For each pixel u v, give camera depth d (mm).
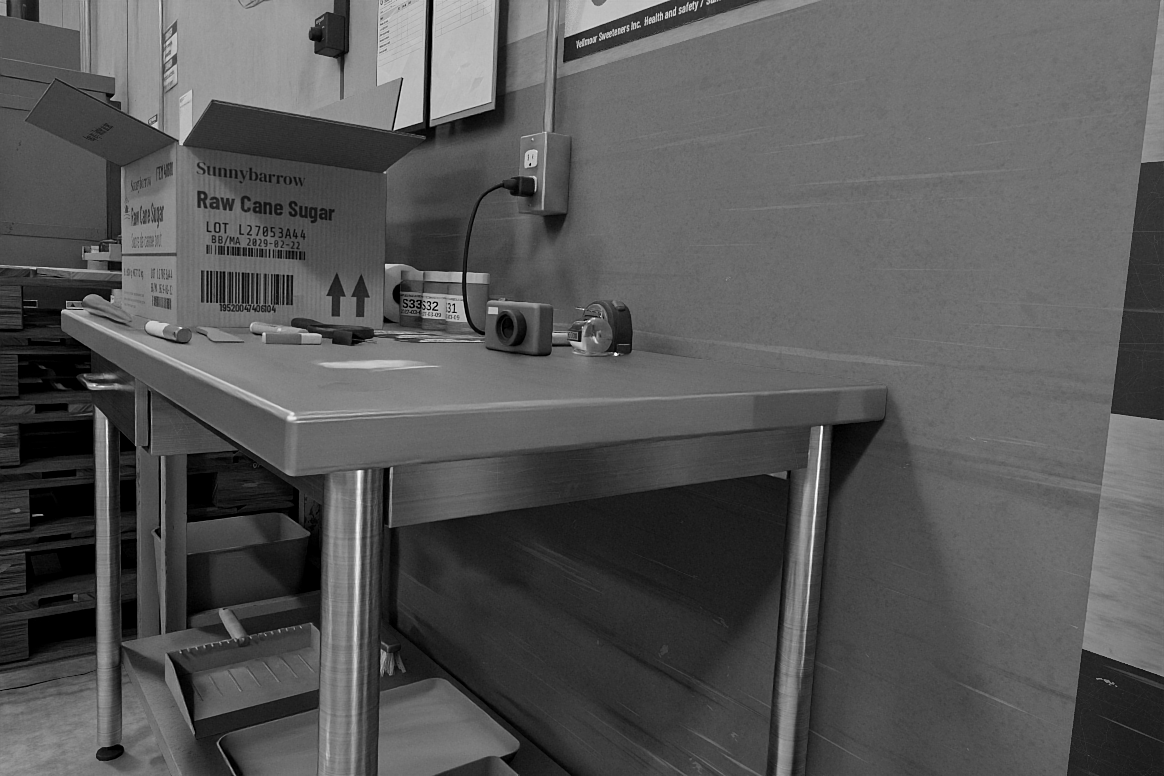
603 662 1209
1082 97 682
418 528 1683
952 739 785
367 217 1263
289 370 673
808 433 817
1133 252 654
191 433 1095
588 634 1236
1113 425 668
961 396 770
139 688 1346
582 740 1255
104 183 4063
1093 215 677
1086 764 690
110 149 1289
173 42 3343
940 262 783
